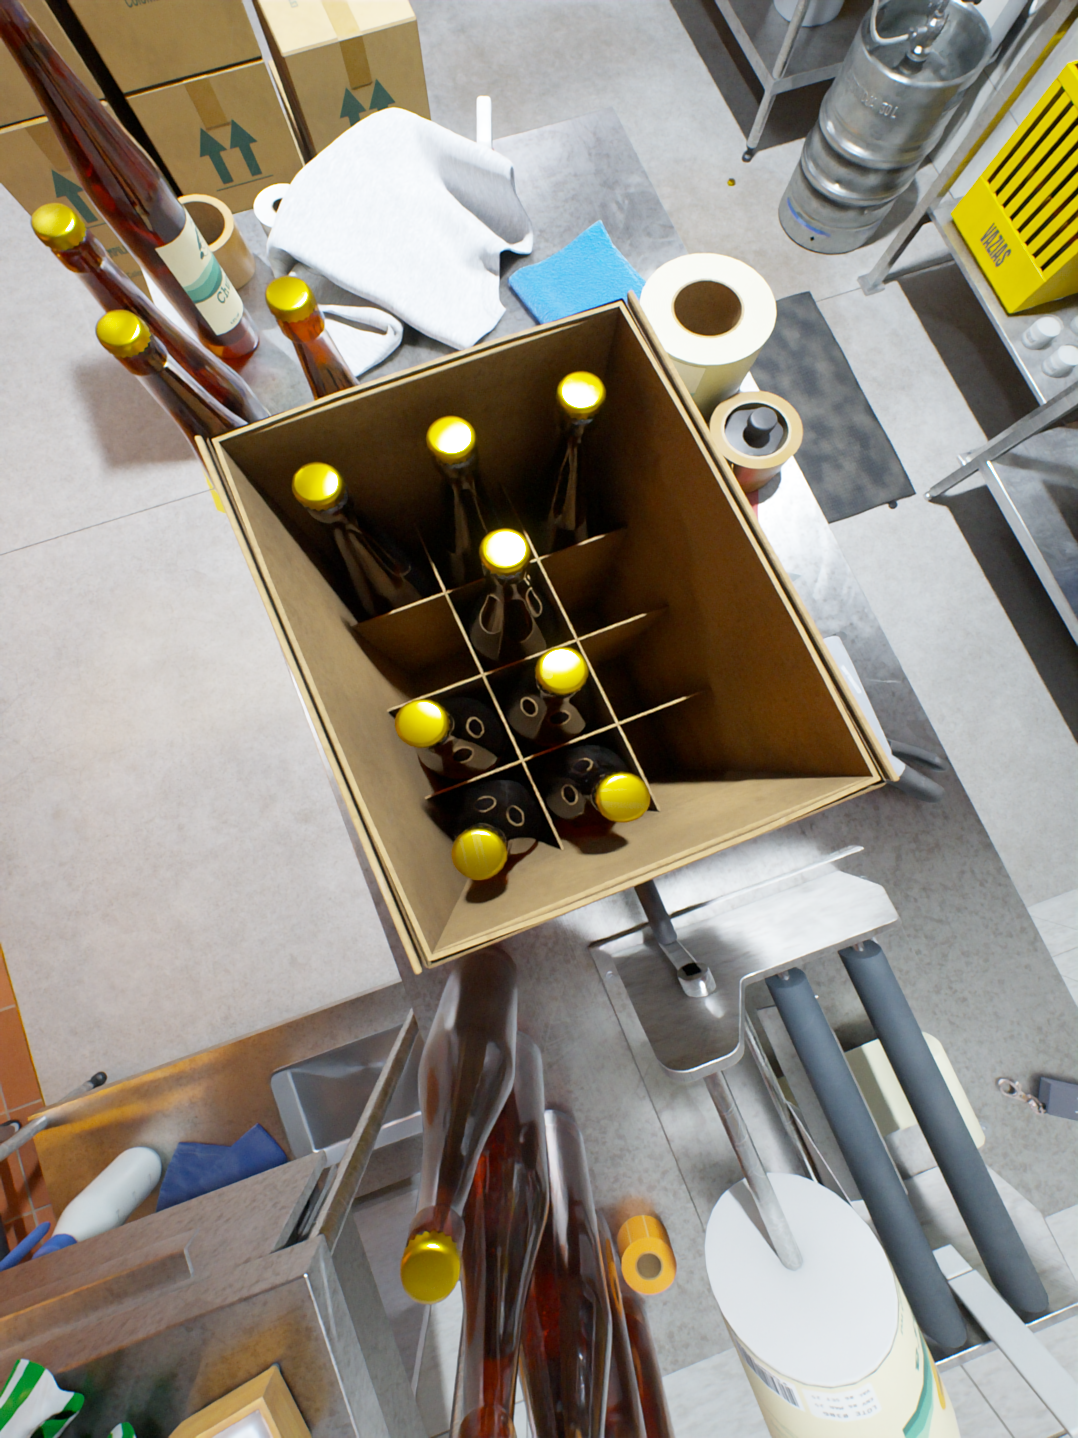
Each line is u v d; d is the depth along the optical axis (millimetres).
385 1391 553
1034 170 1271
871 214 1467
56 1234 917
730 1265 322
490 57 1660
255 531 233
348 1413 427
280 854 1337
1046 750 1388
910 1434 252
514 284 573
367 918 1318
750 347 475
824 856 507
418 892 228
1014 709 1402
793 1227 332
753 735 310
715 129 1632
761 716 291
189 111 781
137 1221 606
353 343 563
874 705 527
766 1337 281
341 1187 571
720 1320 455
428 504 353
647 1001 384
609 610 488
